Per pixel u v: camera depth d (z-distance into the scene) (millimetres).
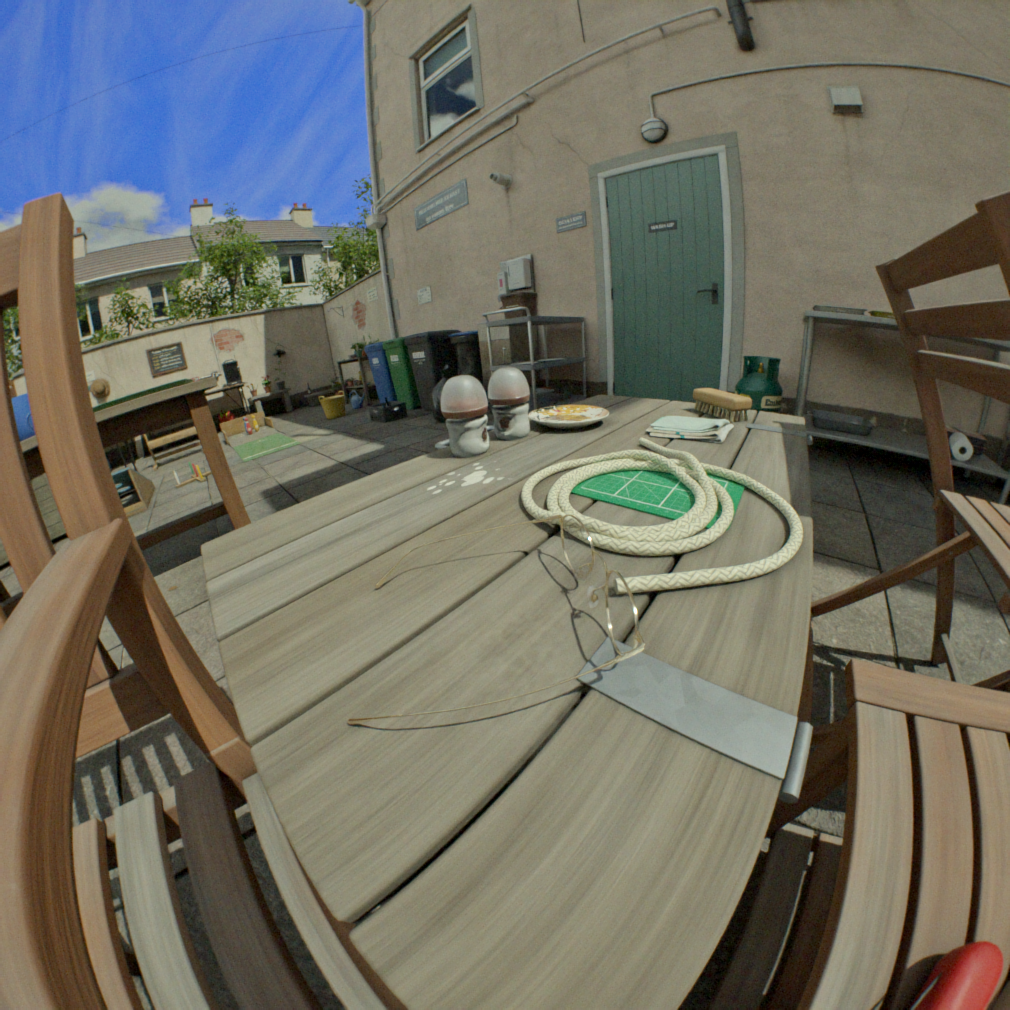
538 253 2802
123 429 796
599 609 214
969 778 96
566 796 114
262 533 345
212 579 271
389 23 2352
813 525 1136
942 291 1068
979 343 871
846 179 1172
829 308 1256
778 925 180
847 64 733
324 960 99
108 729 148
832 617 733
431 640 201
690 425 543
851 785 142
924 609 648
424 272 3843
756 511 301
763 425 564
